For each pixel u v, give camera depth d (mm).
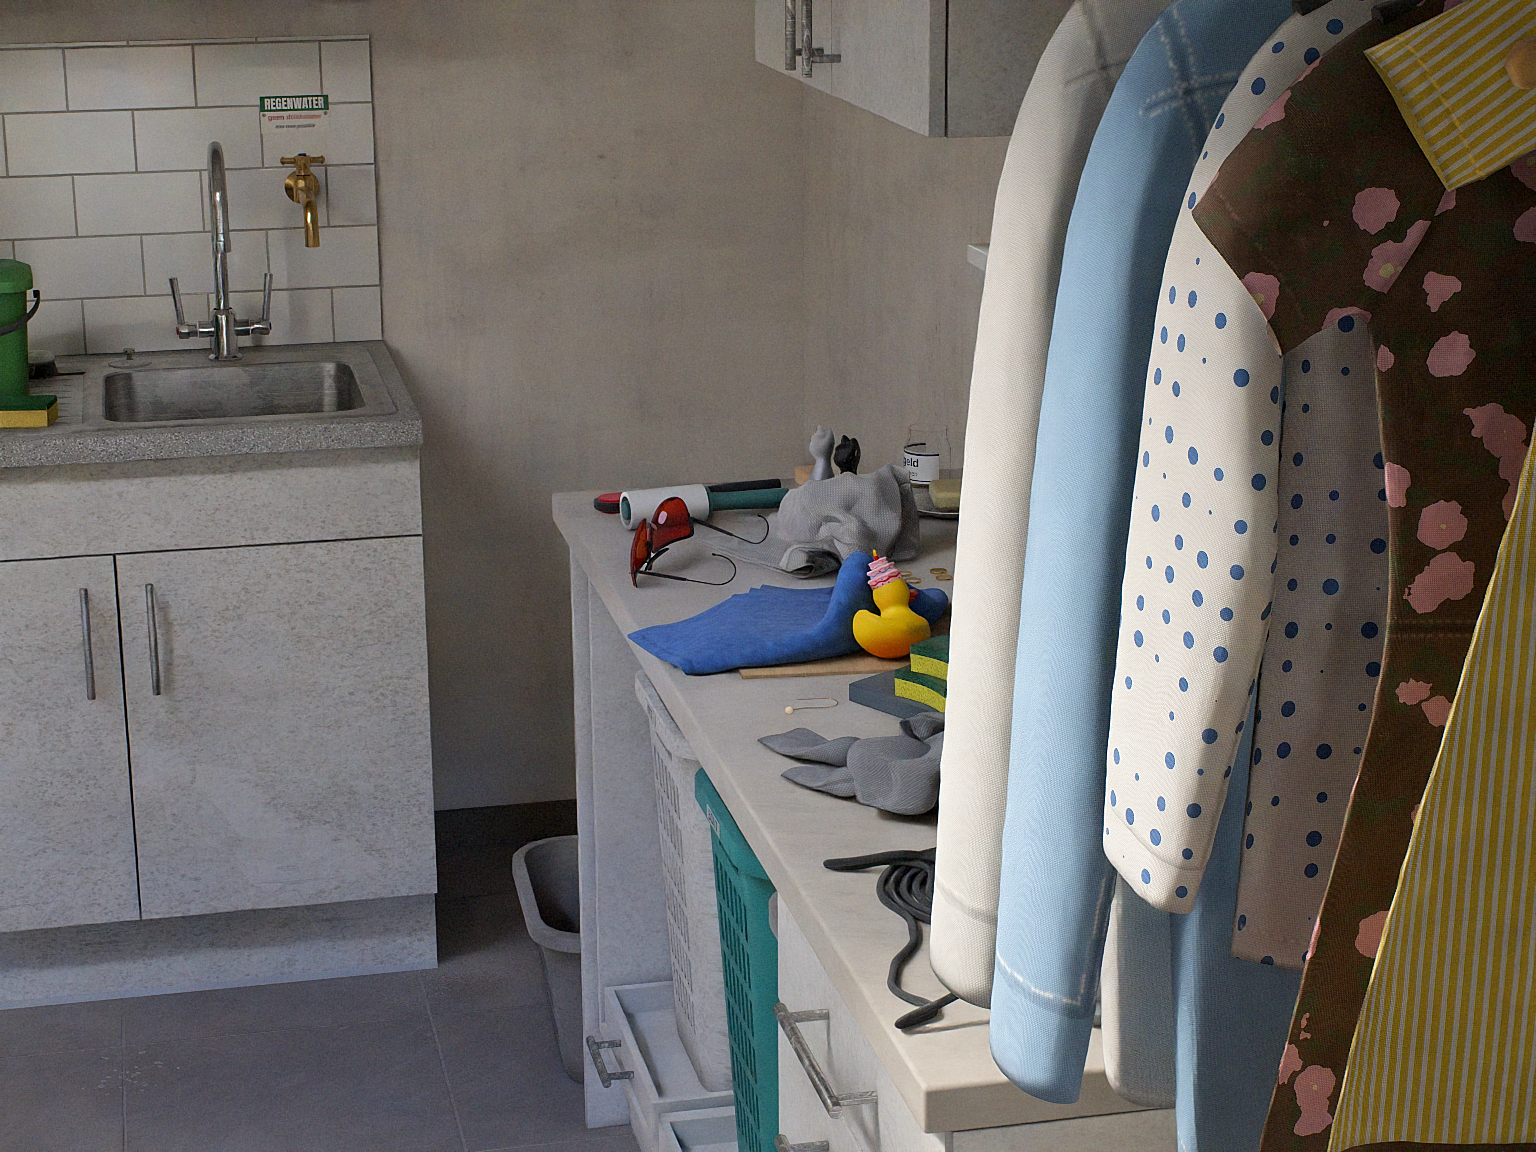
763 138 4760
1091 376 1553
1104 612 1573
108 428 4072
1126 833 1548
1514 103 1265
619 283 4773
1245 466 1425
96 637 4147
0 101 4466
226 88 4537
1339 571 1505
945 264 3990
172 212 4571
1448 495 1388
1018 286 1678
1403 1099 1407
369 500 4182
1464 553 1399
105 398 4333
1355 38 1317
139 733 4200
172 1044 4212
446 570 4841
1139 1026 1781
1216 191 1337
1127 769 1542
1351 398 1475
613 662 3745
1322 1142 1486
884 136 4265
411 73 4603
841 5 3132
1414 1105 1408
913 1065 2062
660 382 4835
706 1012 3581
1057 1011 1657
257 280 4630
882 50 2976
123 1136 3931
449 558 4836
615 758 3782
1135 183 1530
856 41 3079
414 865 4352
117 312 4594
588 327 4781
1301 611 1510
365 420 4125
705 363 4844
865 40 3041
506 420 4793
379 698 4268
